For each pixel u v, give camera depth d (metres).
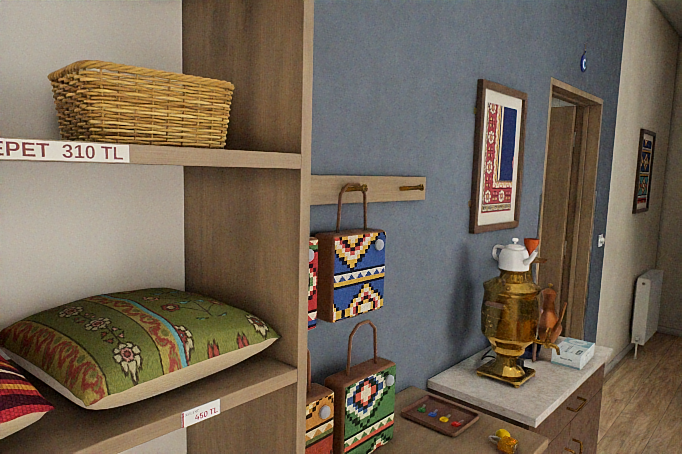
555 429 1.843
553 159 3.353
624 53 3.436
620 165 3.658
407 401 1.677
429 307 1.847
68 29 0.848
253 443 0.928
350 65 1.396
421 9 1.619
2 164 0.797
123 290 0.965
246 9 0.852
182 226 1.045
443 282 1.905
